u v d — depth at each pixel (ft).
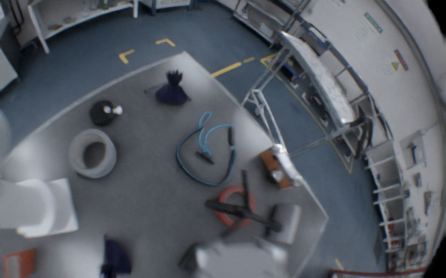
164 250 0.935
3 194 0.295
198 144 1.354
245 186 0.972
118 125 1.235
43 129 1.004
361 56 4.806
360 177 6.249
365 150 1.766
